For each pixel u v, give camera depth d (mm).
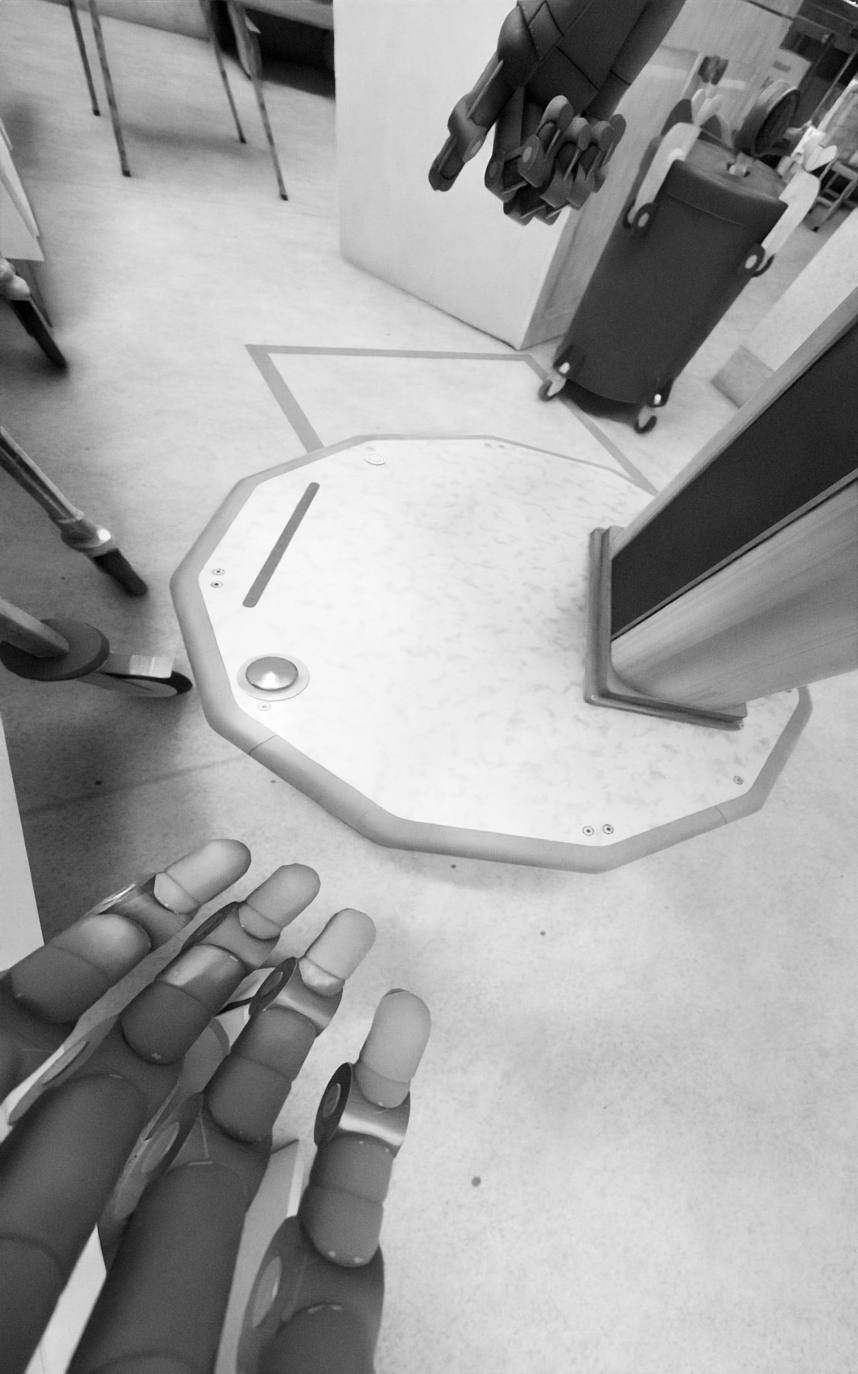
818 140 584
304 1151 354
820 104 2164
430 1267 339
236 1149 72
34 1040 66
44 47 1297
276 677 259
